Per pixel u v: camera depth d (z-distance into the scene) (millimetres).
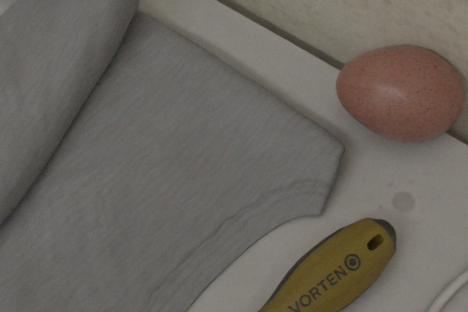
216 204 531
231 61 586
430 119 514
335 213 534
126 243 514
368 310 505
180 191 530
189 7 607
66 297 497
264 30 597
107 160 527
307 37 616
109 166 525
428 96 509
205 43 593
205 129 543
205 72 551
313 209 529
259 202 532
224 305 507
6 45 558
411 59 515
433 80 510
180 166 534
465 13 494
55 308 492
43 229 508
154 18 584
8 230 509
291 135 534
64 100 520
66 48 531
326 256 483
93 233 510
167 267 515
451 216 532
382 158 551
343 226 530
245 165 538
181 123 543
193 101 546
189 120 544
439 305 498
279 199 532
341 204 537
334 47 605
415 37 540
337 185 543
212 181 535
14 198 501
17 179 501
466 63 528
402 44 554
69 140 534
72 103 525
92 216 513
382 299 508
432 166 548
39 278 497
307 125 536
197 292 508
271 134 537
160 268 514
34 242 505
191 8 606
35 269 499
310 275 478
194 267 516
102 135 535
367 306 506
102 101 546
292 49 590
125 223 516
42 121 512
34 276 497
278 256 521
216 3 608
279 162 535
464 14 495
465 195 538
